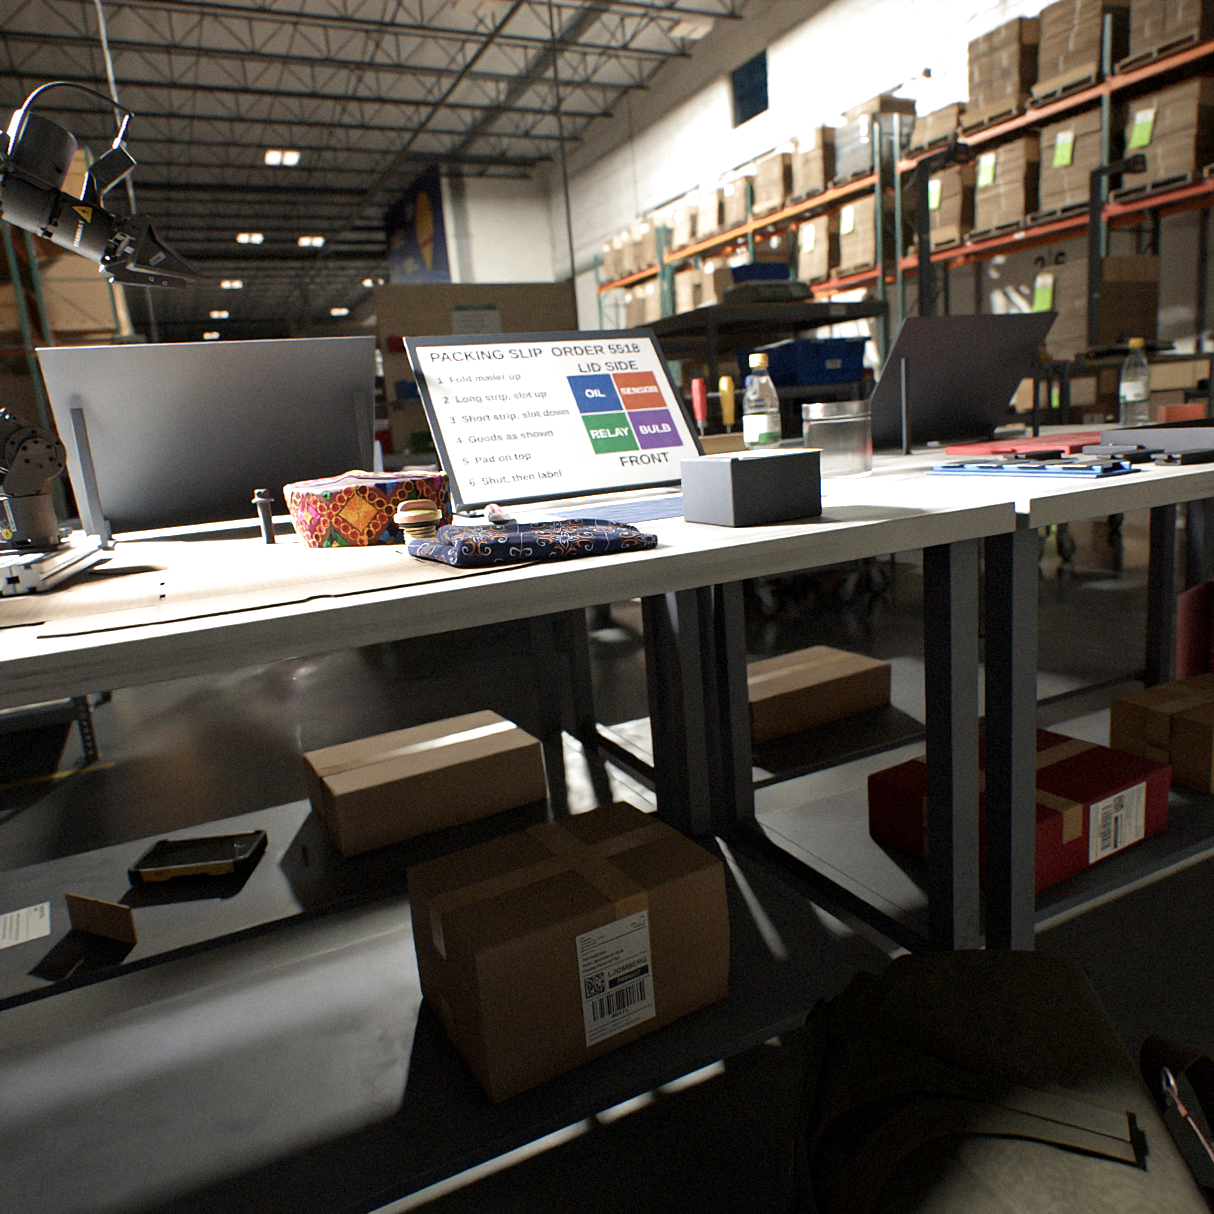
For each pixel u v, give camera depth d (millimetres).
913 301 16716
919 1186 617
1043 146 12326
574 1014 1127
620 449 1494
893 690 2502
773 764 2055
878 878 1531
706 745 1846
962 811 1114
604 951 1136
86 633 686
